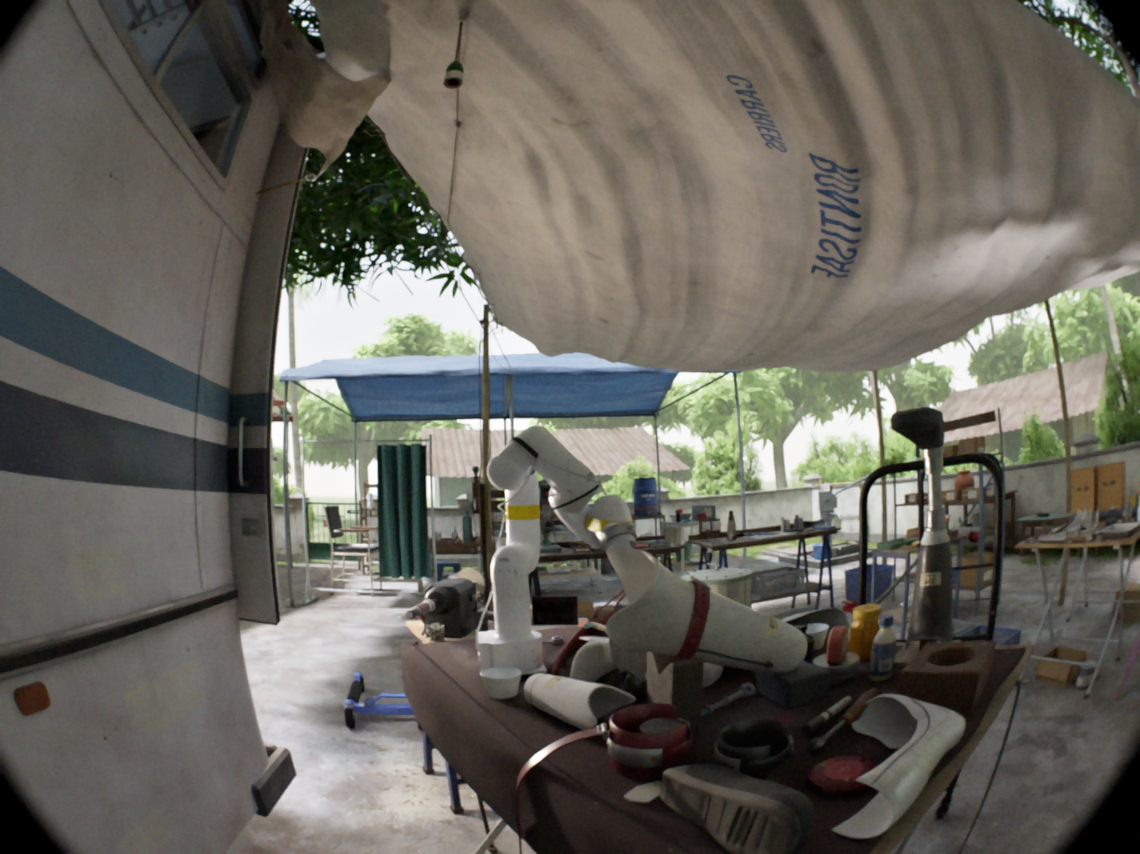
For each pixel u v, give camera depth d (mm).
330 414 21029
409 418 9124
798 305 2025
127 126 567
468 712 850
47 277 444
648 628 739
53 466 481
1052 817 482
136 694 578
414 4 963
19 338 390
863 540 1451
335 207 3887
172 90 1294
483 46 1082
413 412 8863
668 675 740
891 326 2136
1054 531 1737
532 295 2585
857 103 906
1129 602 1377
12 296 359
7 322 355
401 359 7453
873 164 1117
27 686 278
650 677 821
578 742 728
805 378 20766
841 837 345
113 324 658
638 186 1580
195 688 803
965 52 602
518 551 1171
